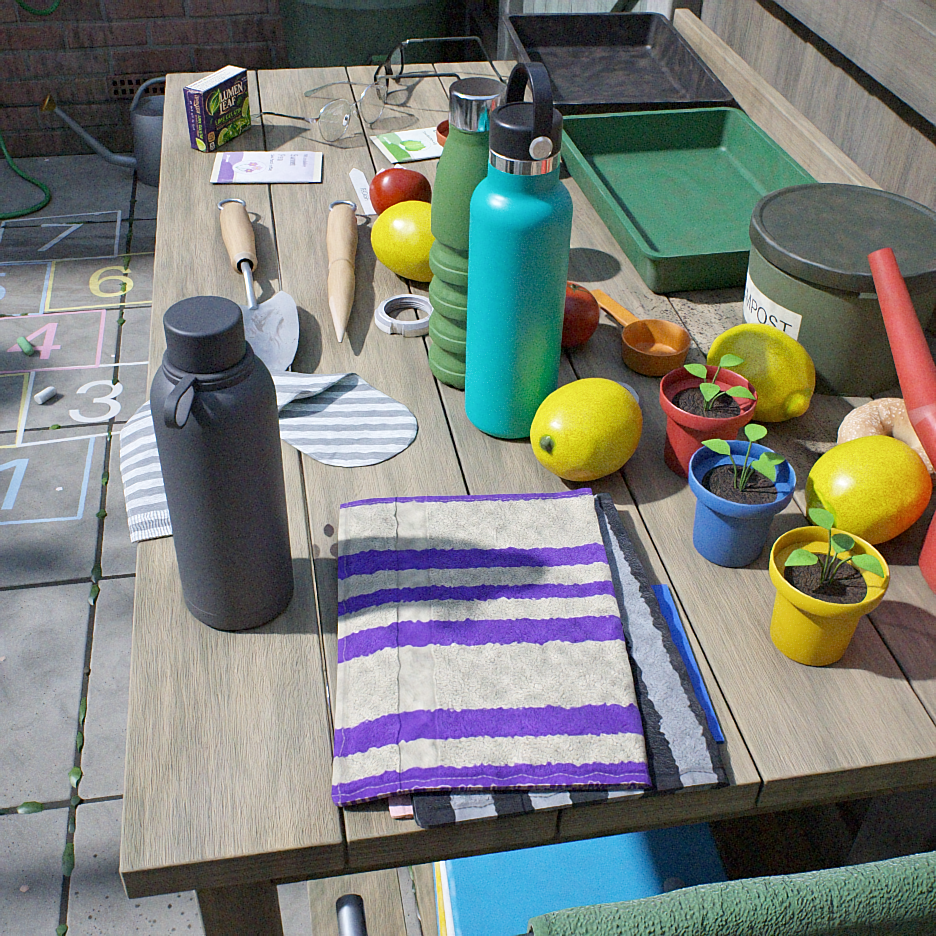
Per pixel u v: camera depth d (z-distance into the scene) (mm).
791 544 732
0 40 3109
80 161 3305
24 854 1546
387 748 644
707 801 659
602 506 819
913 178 1187
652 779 640
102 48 3173
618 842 1212
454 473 869
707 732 664
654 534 821
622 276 1117
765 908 642
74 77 3207
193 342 615
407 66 1565
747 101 1387
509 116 770
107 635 1861
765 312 960
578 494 817
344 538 782
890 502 772
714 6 1649
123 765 1663
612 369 987
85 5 3095
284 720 681
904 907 658
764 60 1511
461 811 621
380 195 1151
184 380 621
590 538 782
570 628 715
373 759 642
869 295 897
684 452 856
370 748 648
